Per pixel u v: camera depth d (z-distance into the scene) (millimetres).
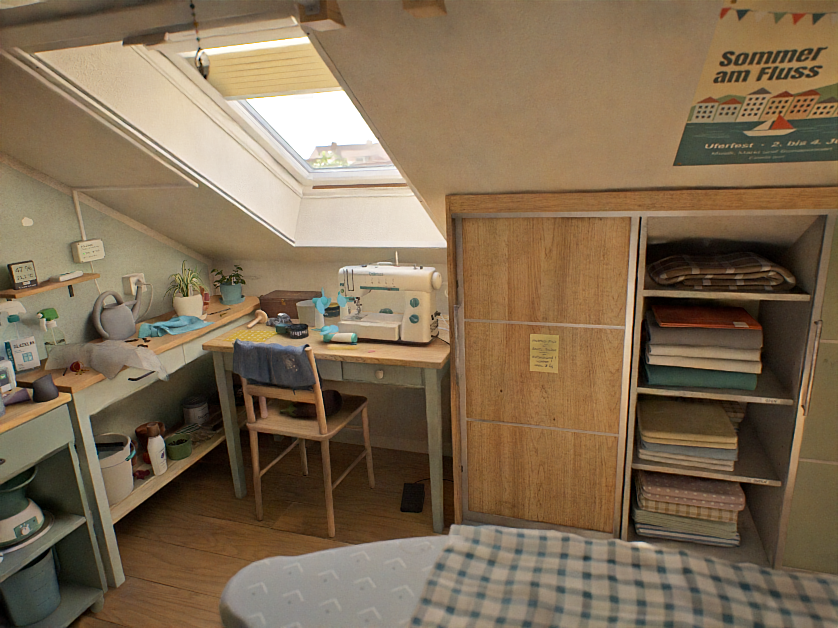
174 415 2743
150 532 2332
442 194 1832
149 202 2222
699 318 1840
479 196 1775
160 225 2489
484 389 2006
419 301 2150
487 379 1992
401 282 2161
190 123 1917
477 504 2146
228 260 2918
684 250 1976
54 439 1701
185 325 2414
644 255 1744
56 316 2048
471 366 1998
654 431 1915
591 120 1332
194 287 2633
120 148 1778
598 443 1926
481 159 1576
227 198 2089
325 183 2552
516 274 1857
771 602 731
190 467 2821
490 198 1766
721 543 1965
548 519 2067
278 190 2450
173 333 2300
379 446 2931
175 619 1878
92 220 2256
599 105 1272
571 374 1890
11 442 1576
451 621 724
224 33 1506
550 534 875
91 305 2269
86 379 1851
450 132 1457
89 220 2243
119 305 2258
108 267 2339
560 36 1076
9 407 1657
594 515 2004
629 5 984
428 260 2530
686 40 1048
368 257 2591
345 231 2515
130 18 1151
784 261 1890
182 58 1770
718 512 1936
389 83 1284
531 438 2000
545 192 1730
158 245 2596
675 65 1117
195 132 1942
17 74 1429
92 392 1906
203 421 2711
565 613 729
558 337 1869
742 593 747
